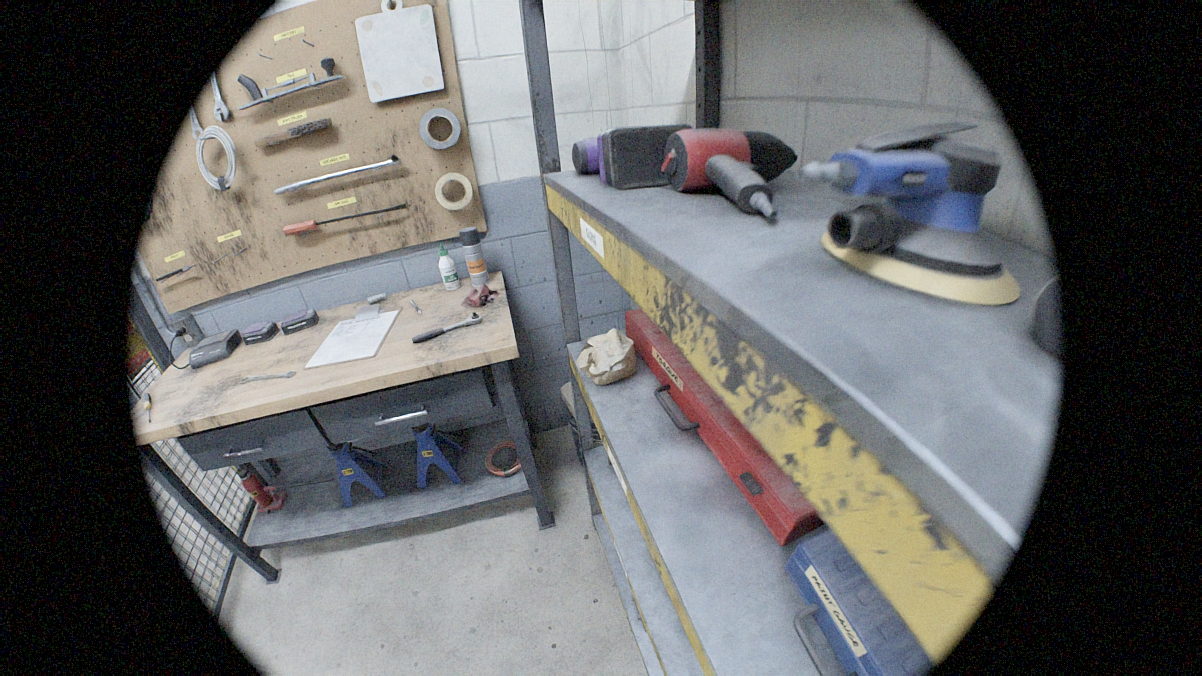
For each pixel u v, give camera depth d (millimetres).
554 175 650
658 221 328
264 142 868
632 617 1015
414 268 1281
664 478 559
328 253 1136
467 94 1044
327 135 954
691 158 386
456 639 1062
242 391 830
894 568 112
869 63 376
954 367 128
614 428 658
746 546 452
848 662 294
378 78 903
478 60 999
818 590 347
